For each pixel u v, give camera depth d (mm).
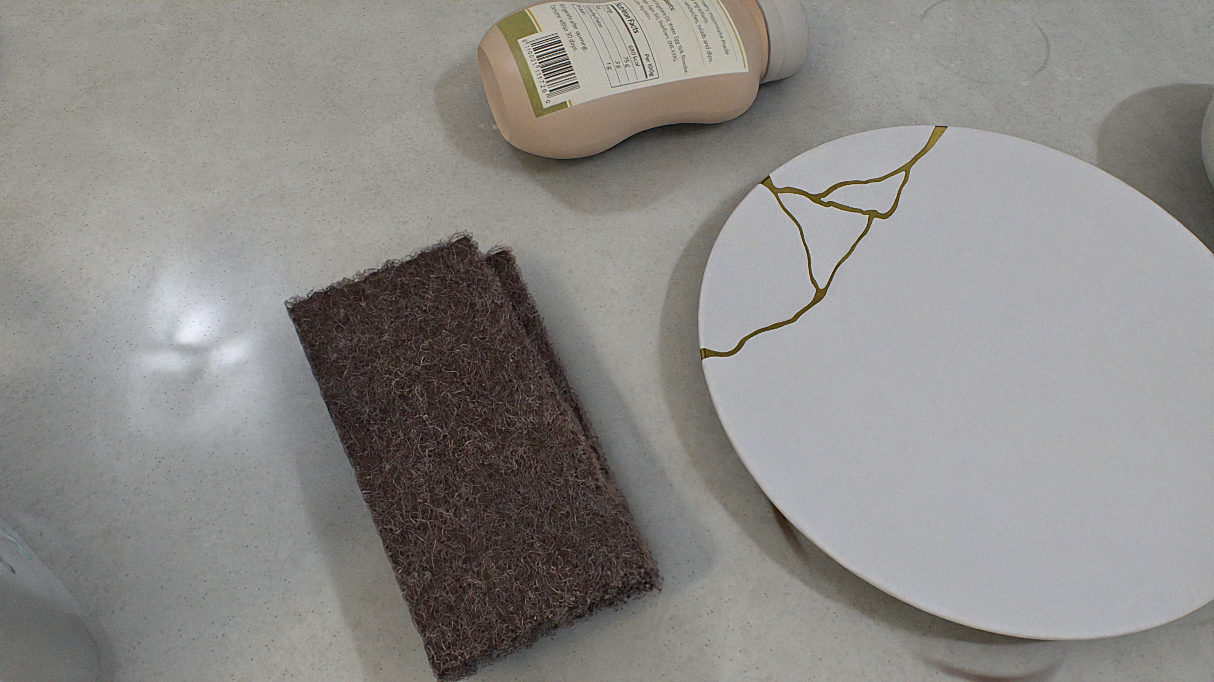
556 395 357
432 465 341
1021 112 513
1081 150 499
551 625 318
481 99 506
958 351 418
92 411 398
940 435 394
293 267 442
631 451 395
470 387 357
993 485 381
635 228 461
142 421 396
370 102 502
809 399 396
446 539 325
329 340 368
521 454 343
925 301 432
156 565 363
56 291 430
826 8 555
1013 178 460
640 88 450
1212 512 367
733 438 371
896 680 348
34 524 370
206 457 388
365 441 345
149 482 381
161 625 351
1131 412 400
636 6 469
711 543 374
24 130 483
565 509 333
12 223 451
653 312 434
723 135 497
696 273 447
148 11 536
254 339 419
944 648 355
